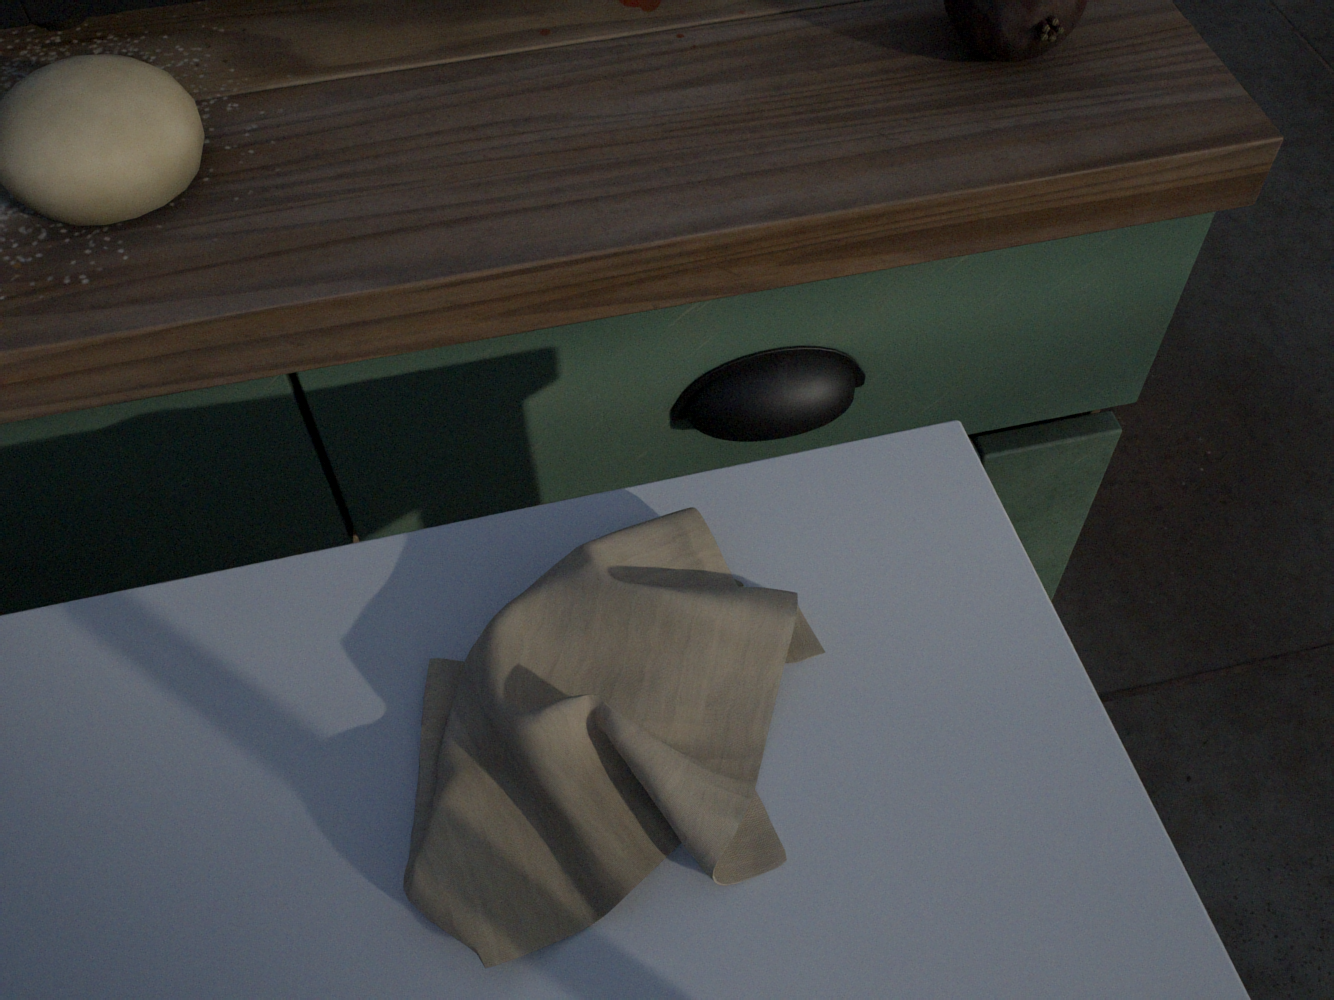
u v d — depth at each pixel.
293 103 0.598
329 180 0.563
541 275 0.534
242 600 0.423
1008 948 0.349
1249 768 1.347
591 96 0.596
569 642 0.394
